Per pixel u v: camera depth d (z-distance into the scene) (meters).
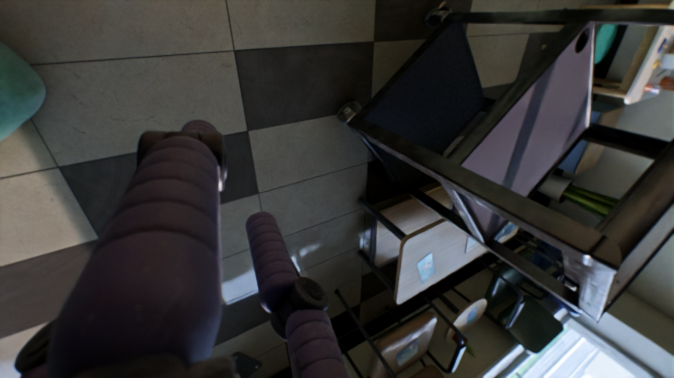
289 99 1.172
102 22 0.794
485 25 1.541
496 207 0.672
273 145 1.227
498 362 2.043
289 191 1.375
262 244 0.107
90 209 0.983
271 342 1.822
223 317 1.519
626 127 2.296
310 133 1.292
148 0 0.822
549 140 1.028
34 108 0.732
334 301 1.971
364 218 1.741
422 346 1.861
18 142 0.815
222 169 0.059
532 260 2.285
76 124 0.864
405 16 1.270
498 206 0.665
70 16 0.758
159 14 0.848
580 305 0.838
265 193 1.312
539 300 2.516
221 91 1.029
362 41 1.220
